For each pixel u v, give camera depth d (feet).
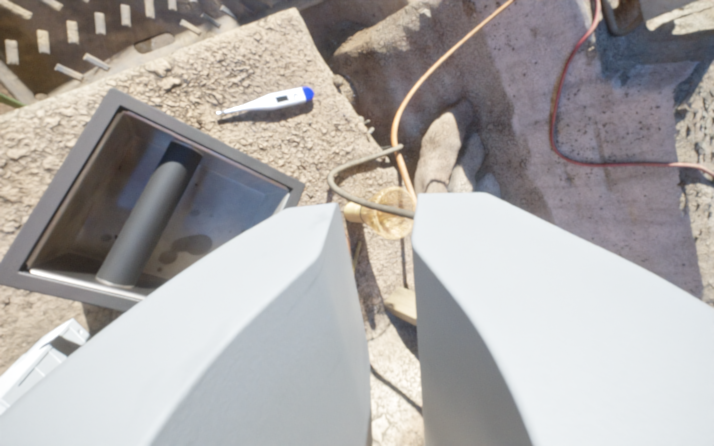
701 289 3.251
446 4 3.322
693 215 2.995
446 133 3.517
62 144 0.986
